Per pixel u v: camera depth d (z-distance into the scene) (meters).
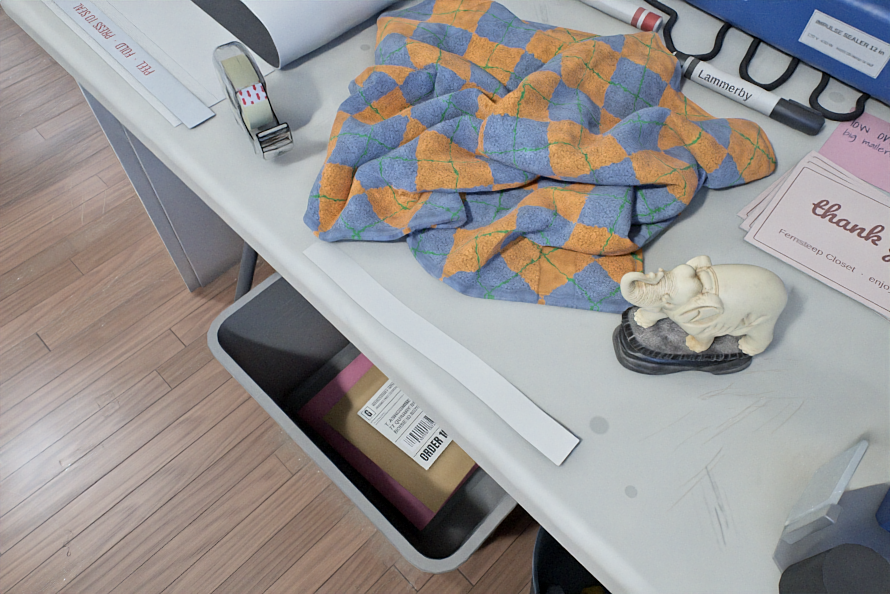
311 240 0.506
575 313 0.474
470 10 0.620
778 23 0.595
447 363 0.452
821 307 0.477
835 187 0.531
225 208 0.532
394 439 1.096
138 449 1.181
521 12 0.652
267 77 0.601
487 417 0.432
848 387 0.445
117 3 0.652
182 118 0.569
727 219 0.519
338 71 0.606
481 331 0.465
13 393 1.236
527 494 0.414
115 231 1.433
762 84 0.590
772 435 0.427
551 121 0.501
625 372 0.450
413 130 0.523
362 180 0.506
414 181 0.499
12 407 1.222
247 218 0.519
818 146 0.560
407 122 0.519
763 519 0.400
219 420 1.210
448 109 0.534
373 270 0.492
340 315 0.479
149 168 1.017
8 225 1.439
